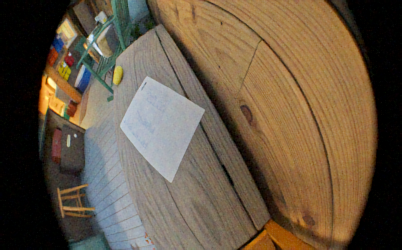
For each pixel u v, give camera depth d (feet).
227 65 0.687
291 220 0.564
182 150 0.893
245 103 0.710
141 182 0.798
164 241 0.643
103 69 1.539
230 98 0.897
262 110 0.563
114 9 0.709
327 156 0.196
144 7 2.973
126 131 0.924
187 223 0.720
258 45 0.365
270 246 0.556
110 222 1.528
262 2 0.209
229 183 0.825
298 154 0.379
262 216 0.724
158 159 0.865
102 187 1.856
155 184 0.804
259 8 0.239
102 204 1.663
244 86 0.628
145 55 1.243
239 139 1.121
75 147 1.442
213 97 1.311
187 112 0.985
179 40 1.466
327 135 0.183
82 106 2.732
